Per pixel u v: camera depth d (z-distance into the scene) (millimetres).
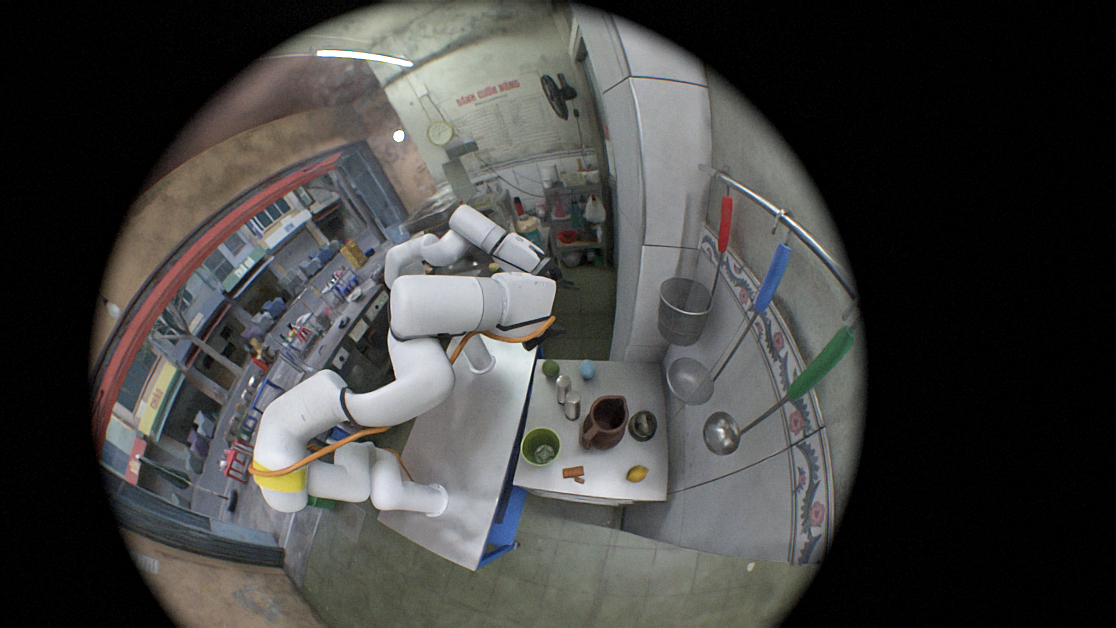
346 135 1651
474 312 269
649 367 710
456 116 1273
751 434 207
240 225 1545
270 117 673
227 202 852
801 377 87
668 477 551
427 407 284
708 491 309
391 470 573
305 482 258
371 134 1957
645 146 222
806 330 87
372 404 246
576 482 620
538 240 1349
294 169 1372
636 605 676
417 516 756
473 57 678
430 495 685
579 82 721
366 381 2034
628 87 133
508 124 1285
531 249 490
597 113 878
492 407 904
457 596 1047
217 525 1100
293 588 1262
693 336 419
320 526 1642
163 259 487
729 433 234
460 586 1083
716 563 575
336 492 415
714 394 351
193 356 4932
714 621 351
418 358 261
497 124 1304
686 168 213
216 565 754
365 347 2332
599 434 537
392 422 277
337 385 268
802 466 80
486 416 891
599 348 1655
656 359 730
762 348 186
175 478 1411
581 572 923
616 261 1938
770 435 158
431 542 684
